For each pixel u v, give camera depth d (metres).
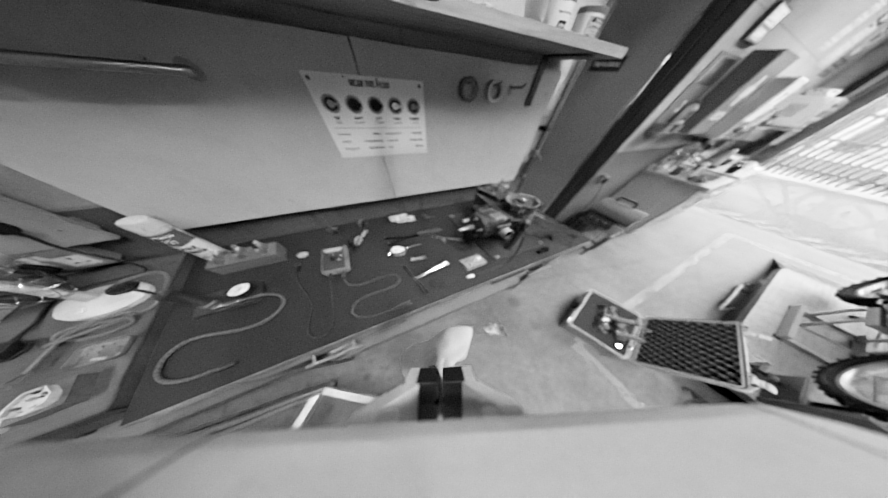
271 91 0.375
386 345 1.158
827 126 1.903
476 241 0.738
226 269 0.534
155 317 0.445
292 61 0.355
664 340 1.074
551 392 1.041
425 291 0.545
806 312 1.350
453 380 0.070
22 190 0.367
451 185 0.826
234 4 0.299
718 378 0.786
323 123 0.453
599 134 1.237
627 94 1.047
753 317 1.311
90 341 0.397
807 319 1.333
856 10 1.030
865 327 1.319
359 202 0.696
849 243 2.561
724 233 2.509
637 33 0.924
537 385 1.061
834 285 1.743
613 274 1.771
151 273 0.530
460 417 0.066
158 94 0.324
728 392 1.106
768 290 1.521
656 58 0.911
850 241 2.606
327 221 0.742
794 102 1.642
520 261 0.680
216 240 0.618
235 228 0.610
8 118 0.287
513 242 0.667
